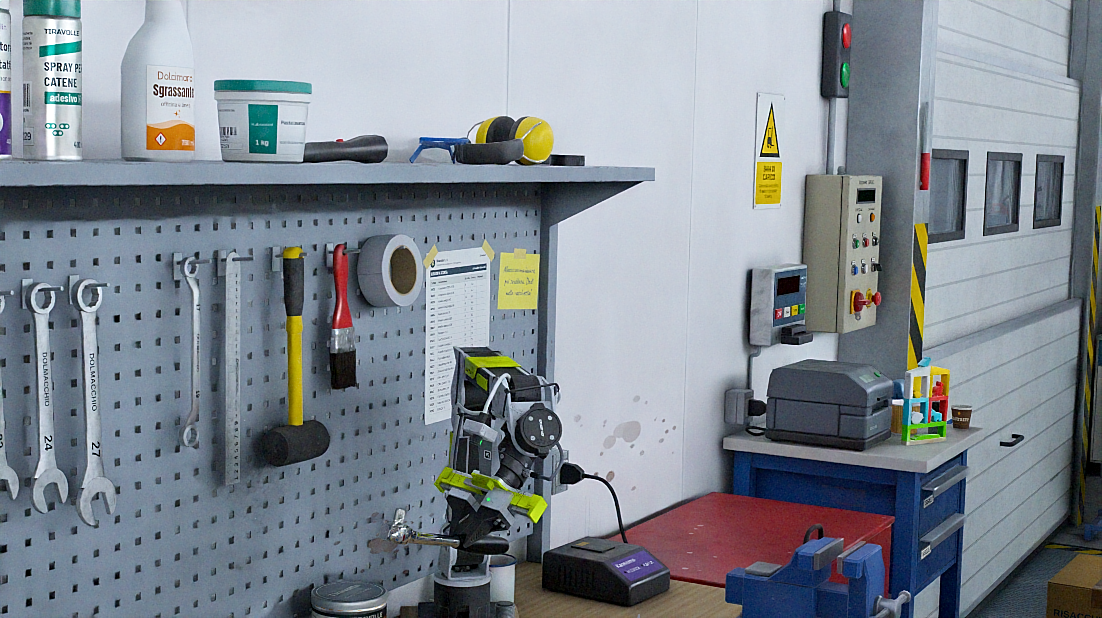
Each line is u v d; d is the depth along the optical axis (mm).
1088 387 7330
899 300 4632
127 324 2054
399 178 2162
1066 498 7261
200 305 2176
